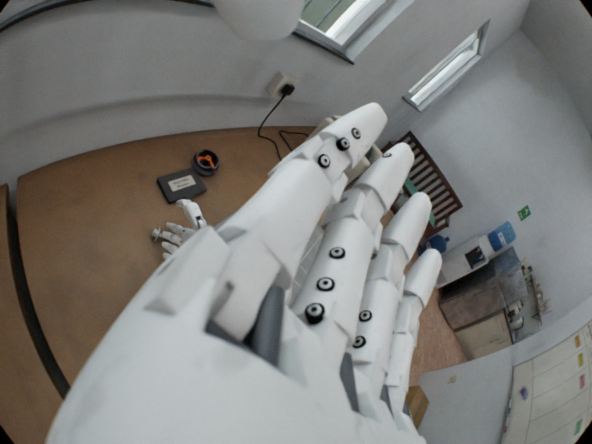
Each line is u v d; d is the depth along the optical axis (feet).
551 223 5.609
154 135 1.892
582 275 4.147
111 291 1.112
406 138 9.236
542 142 5.137
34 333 0.663
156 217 1.563
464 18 2.407
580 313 1.803
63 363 0.640
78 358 0.739
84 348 0.805
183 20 1.043
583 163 3.543
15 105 0.451
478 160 7.547
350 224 0.189
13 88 0.348
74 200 1.165
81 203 1.200
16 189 0.854
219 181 2.099
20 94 0.443
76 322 0.851
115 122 1.412
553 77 3.396
